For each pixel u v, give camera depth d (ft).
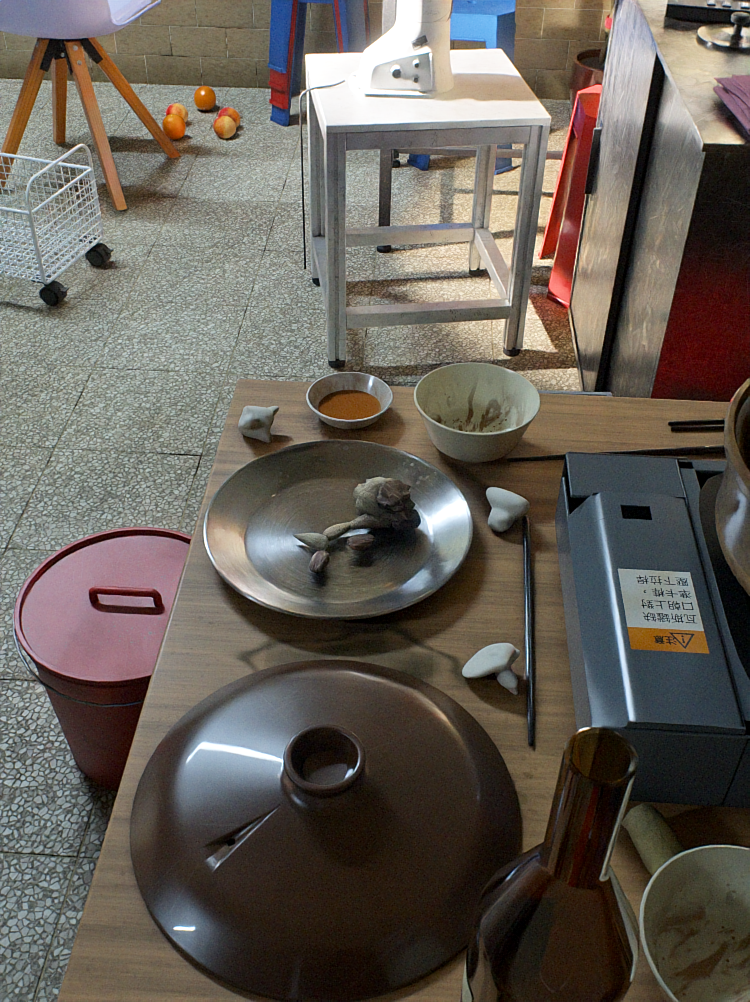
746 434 2.361
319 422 3.335
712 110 4.504
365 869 2.047
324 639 2.631
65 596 4.815
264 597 2.671
